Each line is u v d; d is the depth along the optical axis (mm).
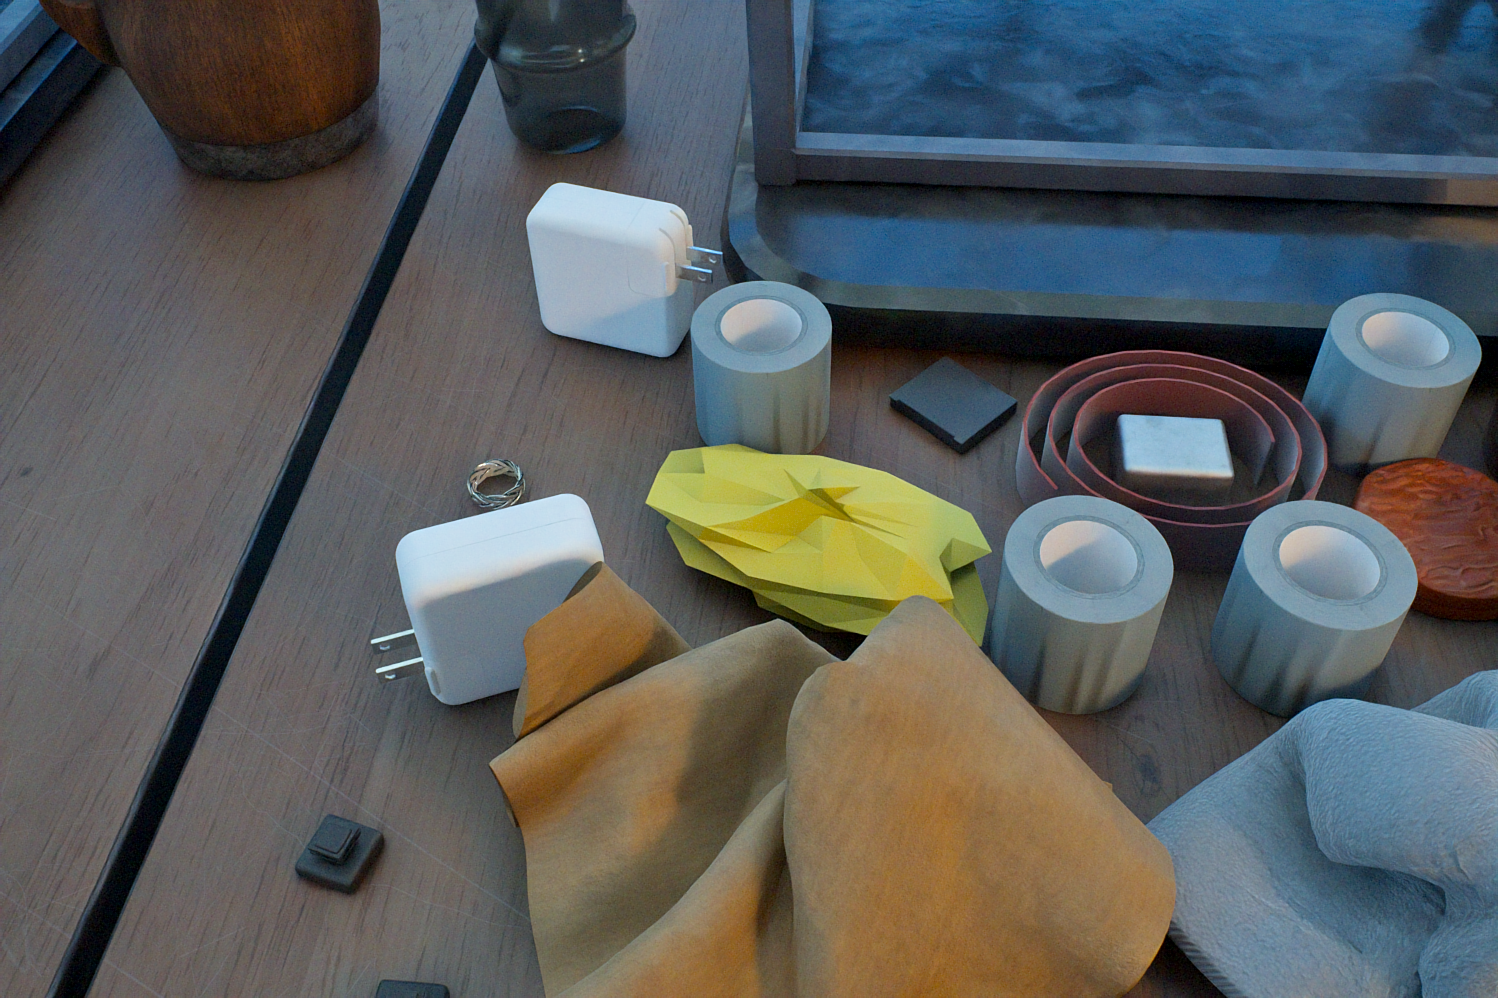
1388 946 385
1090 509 474
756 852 398
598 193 579
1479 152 654
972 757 390
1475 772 375
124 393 599
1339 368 532
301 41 660
